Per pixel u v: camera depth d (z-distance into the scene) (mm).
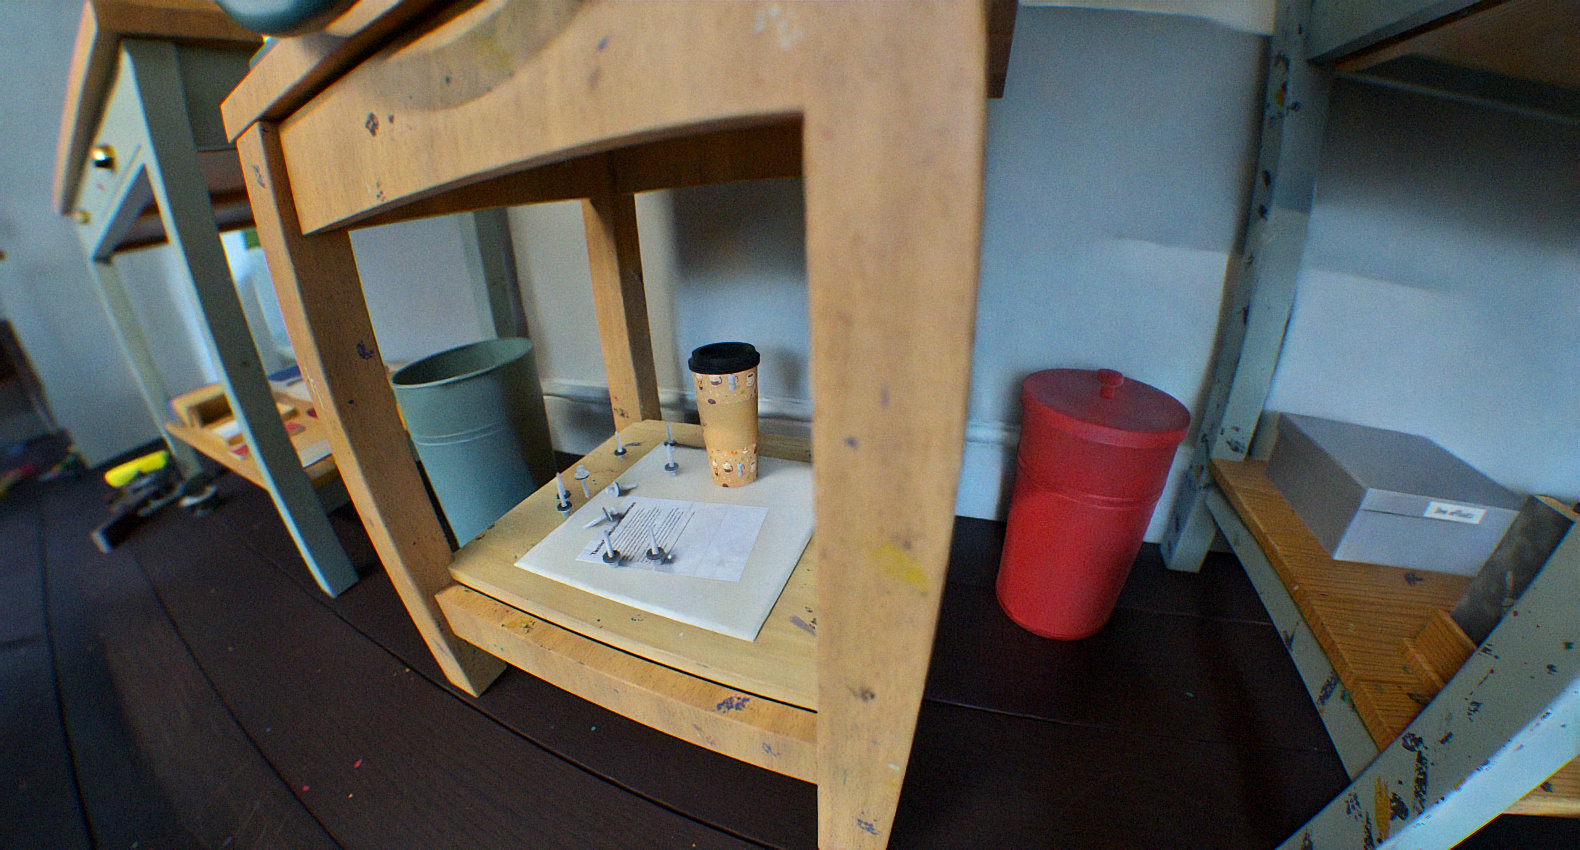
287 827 349
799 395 886
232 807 351
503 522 563
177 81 349
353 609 655
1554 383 390
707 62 163
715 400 556
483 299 926
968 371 171
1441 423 492
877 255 163
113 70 324
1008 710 511
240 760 401
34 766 314
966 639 612
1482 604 219
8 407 1588
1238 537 512
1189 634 568
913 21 125
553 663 422
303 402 1011
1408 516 335
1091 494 487
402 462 427
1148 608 620
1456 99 311
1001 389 757
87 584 636
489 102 198
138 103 321
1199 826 354
